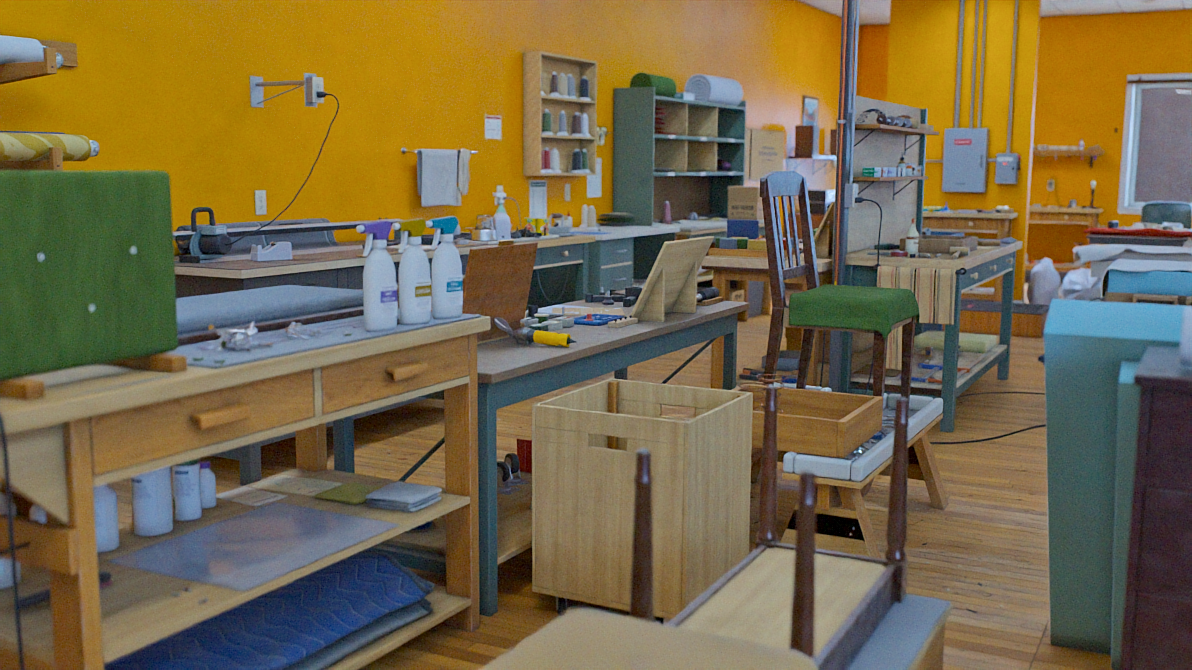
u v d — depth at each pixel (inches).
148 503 112.08
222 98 212.50
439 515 121.90
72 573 82.52
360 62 245.26
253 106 219.17
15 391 79.94
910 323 178.14
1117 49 517.24
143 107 197.23
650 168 343.89
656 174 346.03
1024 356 322.35
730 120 408.53
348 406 107.69
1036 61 407.81
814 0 485.61
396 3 254.28
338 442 140.71
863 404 158.81
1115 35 516.90
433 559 136.29
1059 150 525.87
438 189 266.73
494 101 290.85
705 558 129.00
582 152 326.53
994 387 276.29
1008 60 409.69
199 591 98.20
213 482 122.12
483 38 284.58
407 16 257.97
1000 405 255.34
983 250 250.16
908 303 173.65
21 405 78.11
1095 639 123.79
